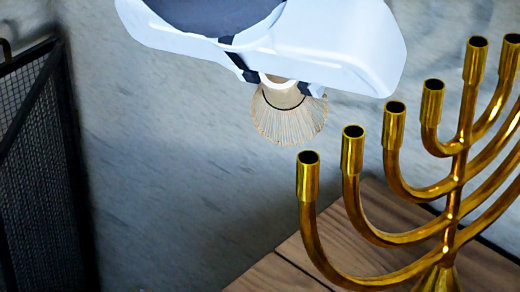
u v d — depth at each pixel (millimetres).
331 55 704
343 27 708
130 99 1490
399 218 1134
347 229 1122
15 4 1464
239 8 657
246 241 1461
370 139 1182
